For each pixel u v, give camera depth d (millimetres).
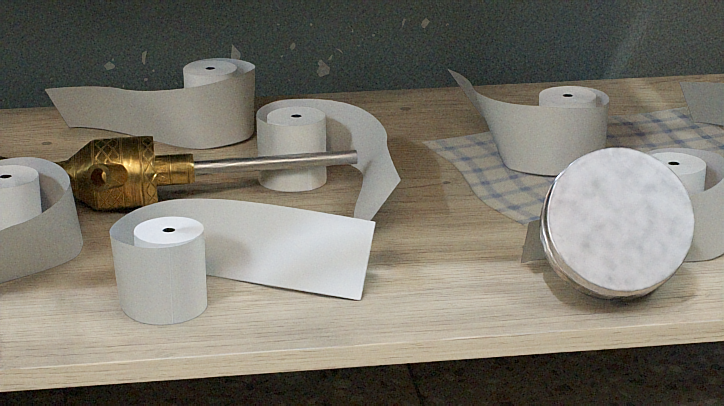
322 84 1713
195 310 1187
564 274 1200
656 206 1196
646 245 1188
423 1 1695
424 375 1446
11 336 1163
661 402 1398
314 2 1680
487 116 1476
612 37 1739
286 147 1402
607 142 1526
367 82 1719
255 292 1229
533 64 1738
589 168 1200
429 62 1721
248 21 1677
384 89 1725
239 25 1677
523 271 1261
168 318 1176
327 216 1228
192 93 1495
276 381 1437
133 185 1354
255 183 1436
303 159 1393
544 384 1429
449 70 1573
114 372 1130
